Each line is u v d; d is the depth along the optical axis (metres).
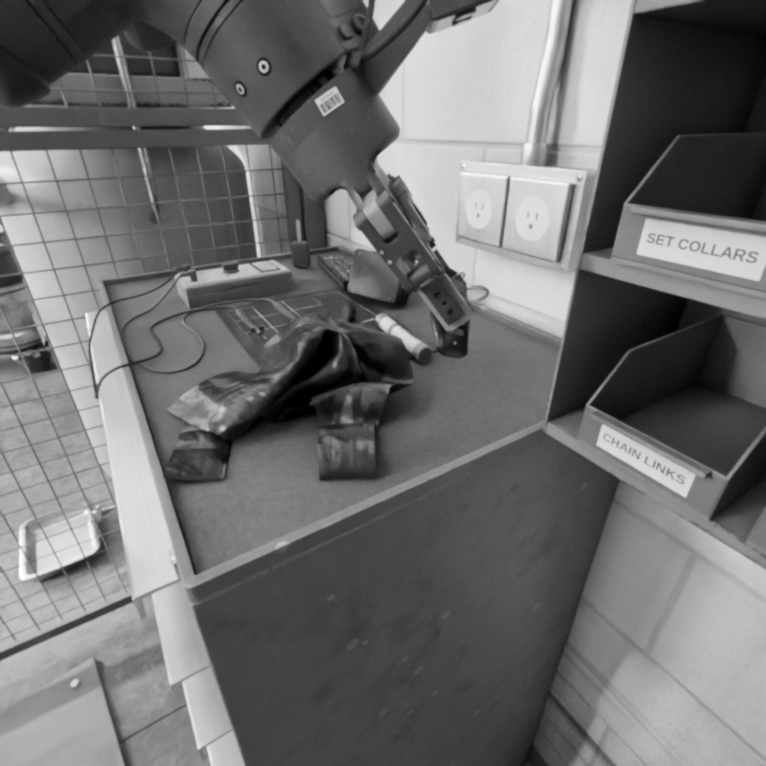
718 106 0.348
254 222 1.565
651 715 0.644
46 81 0.252
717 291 0.267
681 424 0.397
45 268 1.061
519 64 0.548
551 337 0.602
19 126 0.753
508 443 0.402
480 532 0.443
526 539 0.505
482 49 0.587
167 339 0.627
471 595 0.490
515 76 0.557
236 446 0.416
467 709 0.635
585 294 0.358
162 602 0.438
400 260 0.303
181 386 0.513
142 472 0.434
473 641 0.546
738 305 0.260
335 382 0.449
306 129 0.267
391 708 0.502
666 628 0.584
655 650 0.608
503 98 0.580
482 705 0.662
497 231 0.569
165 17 0.251
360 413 0.438
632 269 0.306
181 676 0.379
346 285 0.786
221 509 0.348
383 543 0.365
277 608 0.330
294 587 0.330
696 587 0.534
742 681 0.516
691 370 0.441
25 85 0.240
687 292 0.281
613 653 0.675
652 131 0.319
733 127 0.371
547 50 0.488
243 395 0.418
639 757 0.686
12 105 0.249
